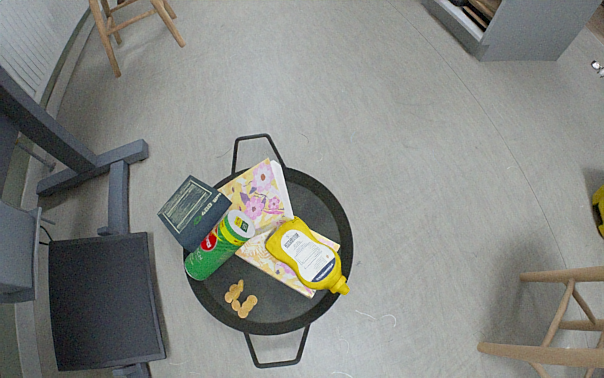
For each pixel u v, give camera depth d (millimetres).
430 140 708
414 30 955
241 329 478
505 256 562
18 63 475
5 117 325
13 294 198
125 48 926
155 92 791
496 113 768
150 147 695
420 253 574
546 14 654
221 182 614
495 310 506
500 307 508
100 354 366
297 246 490
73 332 359
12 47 437
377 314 518
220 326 505
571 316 472
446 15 956
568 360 236
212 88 788
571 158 701
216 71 824
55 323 347
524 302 507
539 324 477
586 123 792
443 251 574
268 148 690
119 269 470
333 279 467
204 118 735
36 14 525
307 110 745
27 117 369
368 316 517
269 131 713
